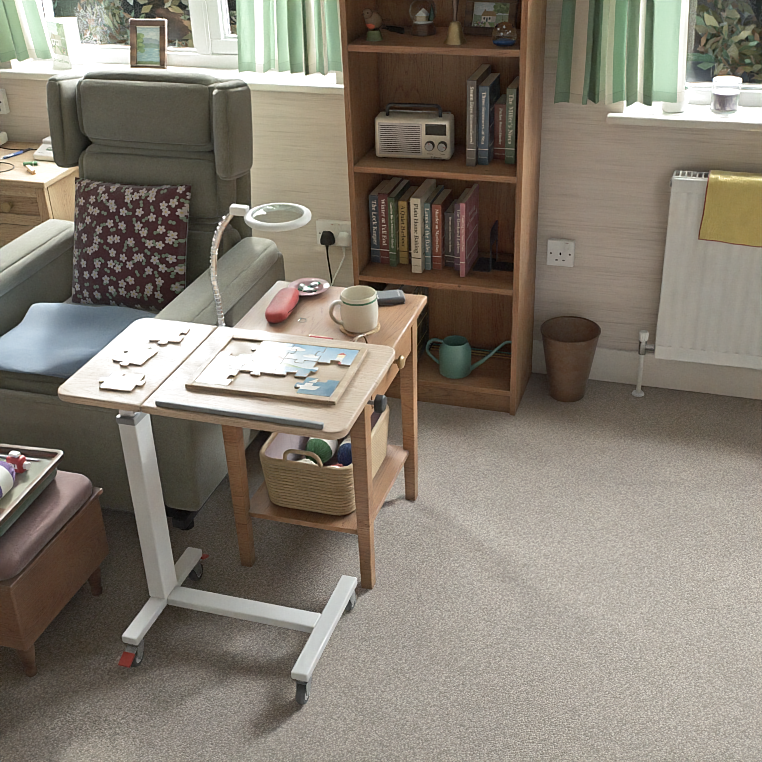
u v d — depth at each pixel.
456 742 2.265
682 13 2.907
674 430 3.298
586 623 2.566
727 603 2.610
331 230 3.614
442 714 2.334
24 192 3.484
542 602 2.637
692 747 2.232
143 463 2.370
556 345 3.345
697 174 3.112
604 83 3.074
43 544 2.401
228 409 2.035
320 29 3.199
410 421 2.896
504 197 3.354
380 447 2.833
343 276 3.715
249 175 3.153
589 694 2.369
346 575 2.753
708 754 2.215
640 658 2.460
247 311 2.974
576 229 3.370
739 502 2.965
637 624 2.557
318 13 3.225
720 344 3.305
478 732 2.287
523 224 3.129
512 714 2.327
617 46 2.992
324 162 3.528
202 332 2.353
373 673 2.448
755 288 3.189
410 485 3.004
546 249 3.433
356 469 2.526
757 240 3.103
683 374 3.478
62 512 2.464
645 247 3.328
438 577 2.733
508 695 2.375
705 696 2.353
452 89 3.240
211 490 2.889
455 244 3.297
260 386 2.124
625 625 2.556
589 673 2.424
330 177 3.548
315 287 2.820
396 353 2.641
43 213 3.500
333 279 3.534
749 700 2.339
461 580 2.720
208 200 3.076
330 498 2.658
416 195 3.235
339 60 3.285
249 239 3.093
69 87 3.100
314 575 2.758
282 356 2.222
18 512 2.395
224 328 2.367
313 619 2.476
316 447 2.841
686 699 2.347
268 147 3.566
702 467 3.119
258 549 2.860
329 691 2.405
